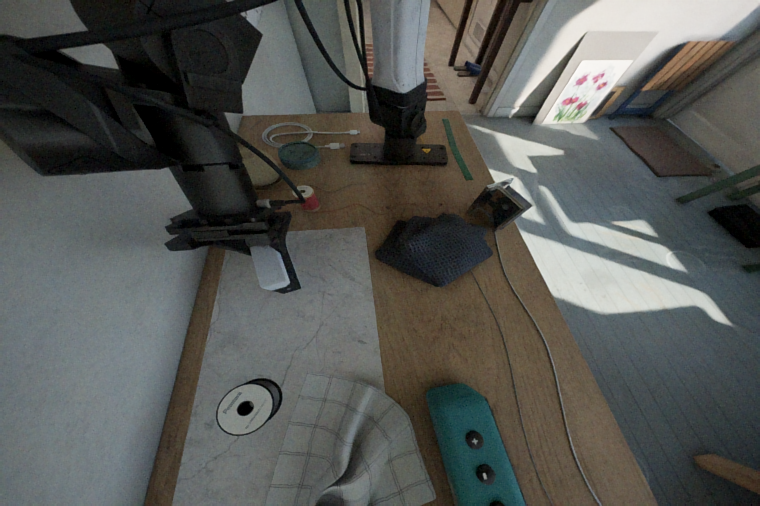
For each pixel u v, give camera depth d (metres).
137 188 0.264
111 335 0.220
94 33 0.103
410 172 0.464
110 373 0.215
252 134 0.504
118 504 0.209
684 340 1.066
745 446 0.882
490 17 2.048
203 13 0.112
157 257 0.278
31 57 0.100
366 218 0.405
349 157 0.479
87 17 0.128
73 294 0.196
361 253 0.370
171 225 0.199
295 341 0.304
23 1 0.188
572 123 1.867
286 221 0.298
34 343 0.170
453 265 0.324
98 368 0.207
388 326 0.318
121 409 0.220
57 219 0.192
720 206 1.481
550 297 0.346
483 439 0.210
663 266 1.252
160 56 0.126
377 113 0.362
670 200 1.491
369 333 0.312
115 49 0.141
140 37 0.116
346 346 0.303
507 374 0.294
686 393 0.961
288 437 0.255
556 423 0.271
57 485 0.173
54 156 0.127
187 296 0.315
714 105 1.676
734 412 0.934
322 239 0.380
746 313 1.139
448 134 0.527
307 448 0.250
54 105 0.115
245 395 0.254
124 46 0.129
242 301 0.327
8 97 0.110
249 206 0.222
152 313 0.263
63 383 0.183
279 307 0.324
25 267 0.171
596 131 1.825
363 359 0.296
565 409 0.278
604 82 1.606
